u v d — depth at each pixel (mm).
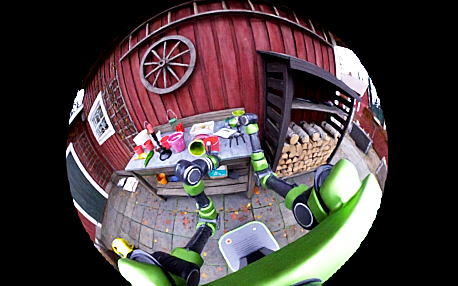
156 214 1114
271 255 73
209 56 623
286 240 711
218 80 802
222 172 1160
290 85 471
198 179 307
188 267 107
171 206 1230
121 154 1311
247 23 342
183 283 50
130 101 759
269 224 922
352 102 387
